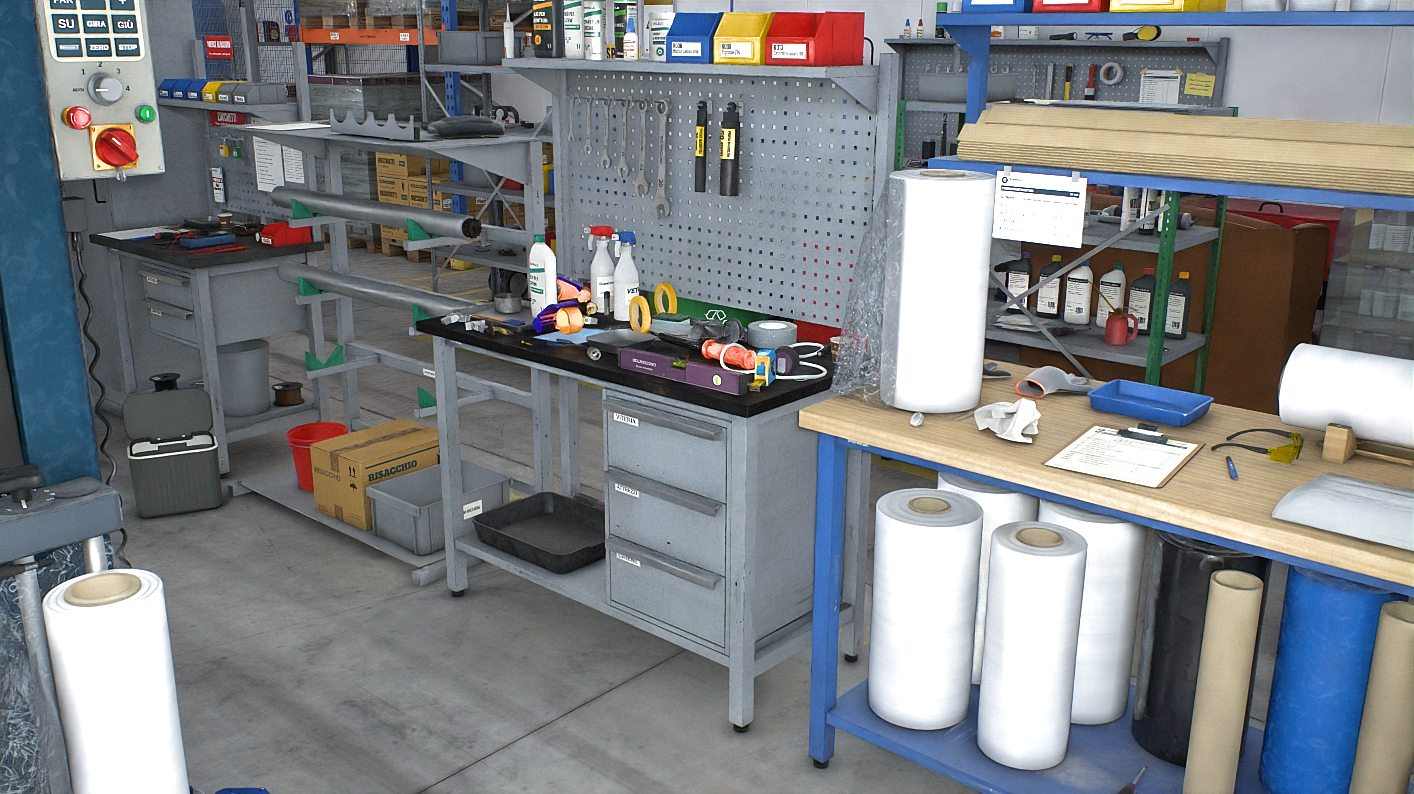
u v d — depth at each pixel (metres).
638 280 3.593
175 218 5.331
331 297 4.512
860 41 2.992
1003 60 7.123
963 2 2.689
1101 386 2.759
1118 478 2.281
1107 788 2.599
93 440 1.871
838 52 2.934
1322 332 4.789
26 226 1.736
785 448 3.065
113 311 5.131
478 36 6.314
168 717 1.719
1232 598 2.366
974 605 2.781
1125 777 2.638
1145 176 2.496
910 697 2.784
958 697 2.805
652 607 3.208
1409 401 2.299
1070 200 2.609
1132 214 4.333
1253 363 4.806
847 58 2.966
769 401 2.847
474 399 4.225
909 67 7.540
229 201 5.306
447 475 3.700
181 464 4.403
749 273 3.437
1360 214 3.882
